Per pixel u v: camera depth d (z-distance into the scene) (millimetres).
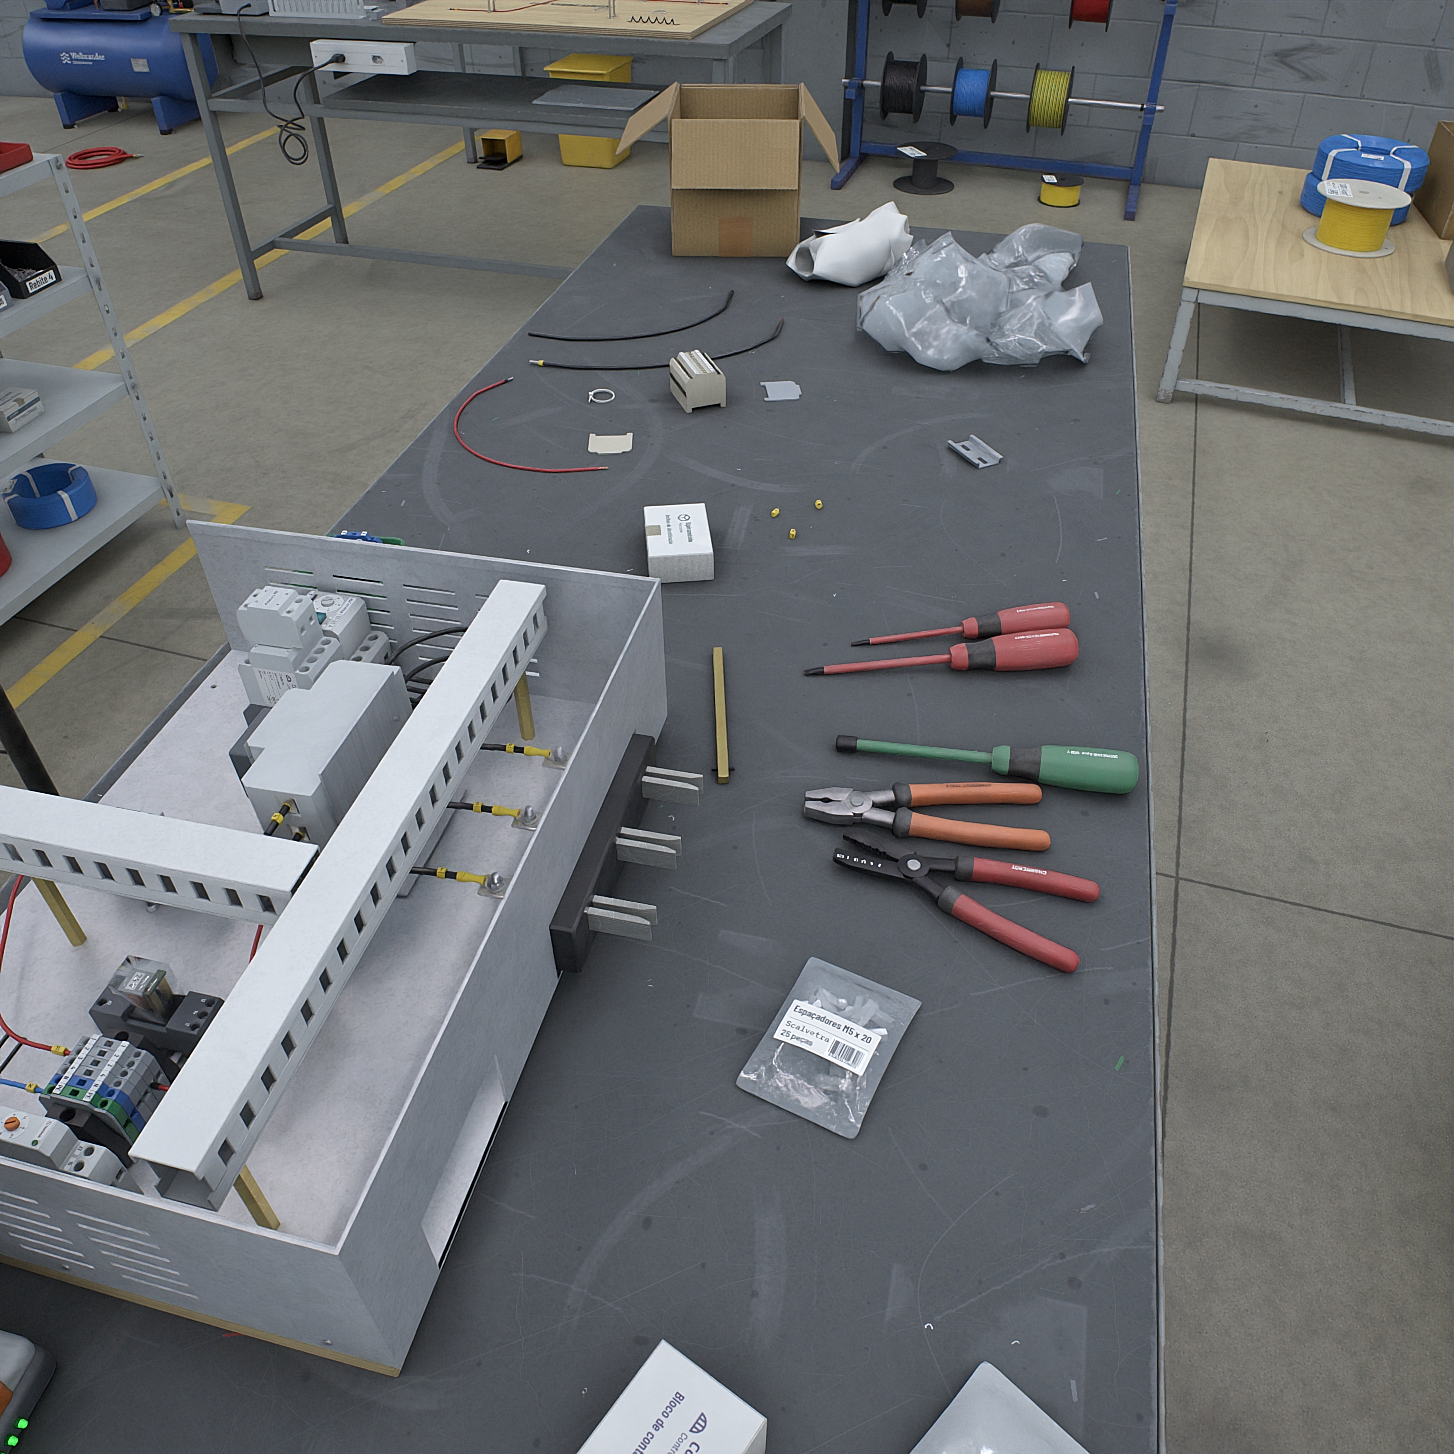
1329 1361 1352
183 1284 552
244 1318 564
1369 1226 1475
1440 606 2502
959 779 891
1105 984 748
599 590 852
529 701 877
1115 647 1013
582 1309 597
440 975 732
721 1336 586
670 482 1228
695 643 1020
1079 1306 596
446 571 873
